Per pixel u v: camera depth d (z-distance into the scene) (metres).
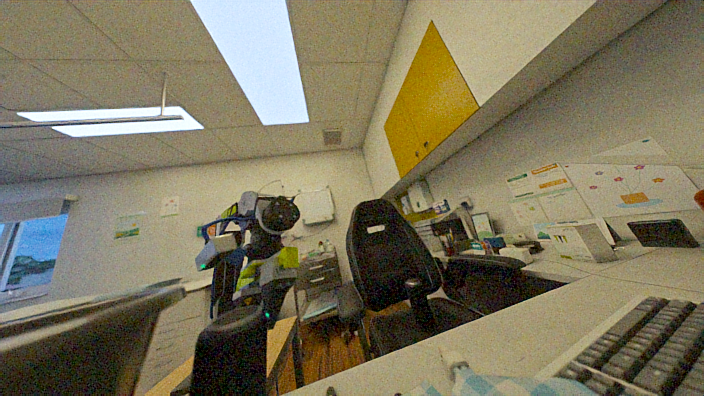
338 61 1.208
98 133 1.350
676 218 0.467
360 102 1.626
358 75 1.347
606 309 0.273
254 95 1.315
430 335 0.508
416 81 1.006
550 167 0.701
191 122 1.433
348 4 0.924
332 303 1.486
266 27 0.937
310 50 1.103
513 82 0.593
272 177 2.115
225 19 0.872
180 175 1.953
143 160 1.773
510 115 0.806
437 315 0.605
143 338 0.134
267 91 1.305
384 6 0.964
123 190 1.815
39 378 0.079
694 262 0.349
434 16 0.795
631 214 0.534
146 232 1.728
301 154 2.278
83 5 0.744
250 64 1.099
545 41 0.459
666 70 0.444
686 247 0.419
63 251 1.580
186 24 0.867
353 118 1.819
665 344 0.179
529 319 0.288
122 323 0.101
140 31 0.857
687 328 0.190
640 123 0.493
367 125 1.996
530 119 0.736
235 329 0.164
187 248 1.740
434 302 0.702
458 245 0.901
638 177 0.511
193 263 1.707
